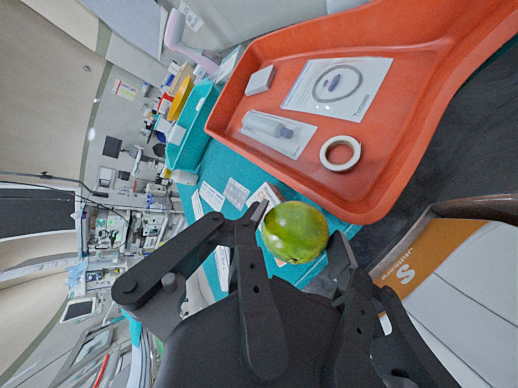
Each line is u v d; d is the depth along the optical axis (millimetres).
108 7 670
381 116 155
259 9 325
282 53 295
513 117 73
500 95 93
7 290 2295
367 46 172
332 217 176
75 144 1857
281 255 101
